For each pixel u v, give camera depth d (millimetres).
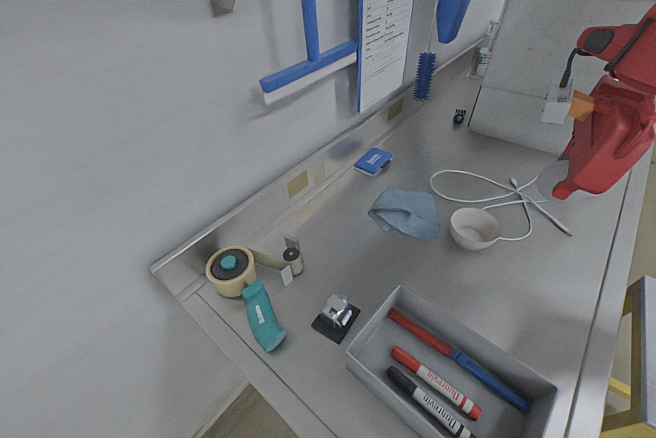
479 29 1297
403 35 747
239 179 616
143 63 395
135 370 631
